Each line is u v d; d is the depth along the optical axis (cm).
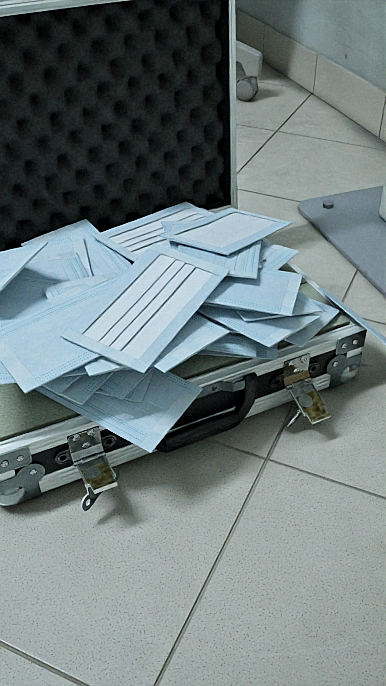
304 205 117.7
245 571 63.4
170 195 97.8
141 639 58.1
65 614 60.0
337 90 154.0
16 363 62.7
